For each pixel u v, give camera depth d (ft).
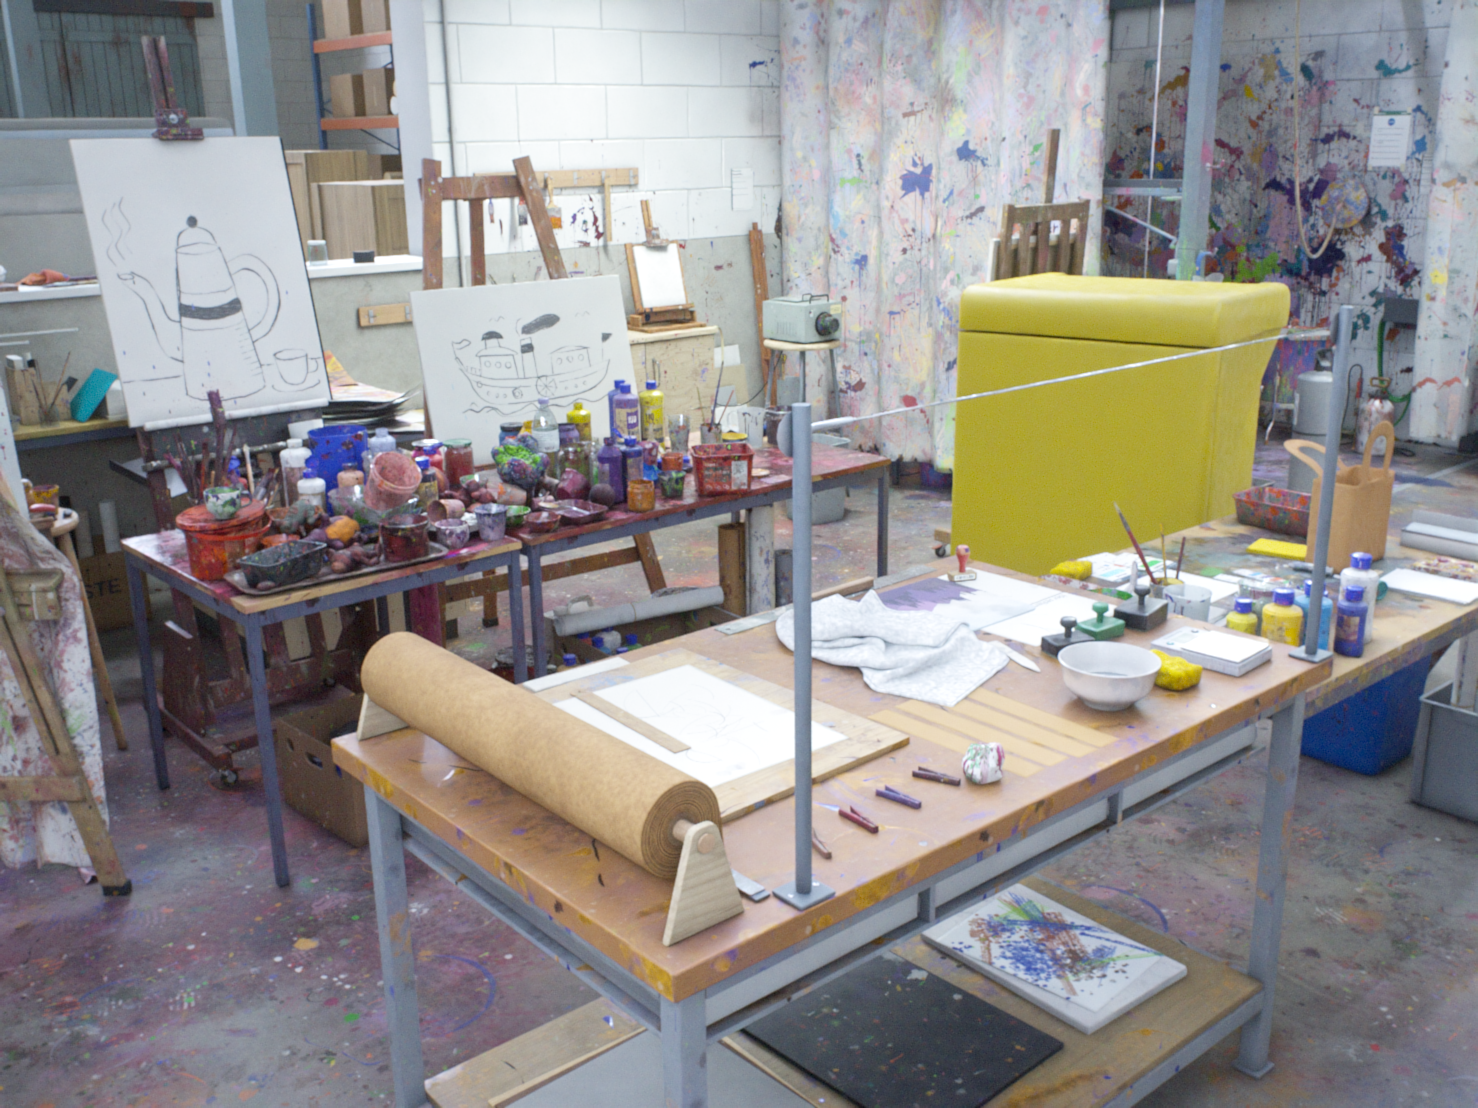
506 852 6.210
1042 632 8.807
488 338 15.701
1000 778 6.792
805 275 25.509
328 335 20.061
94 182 12.943
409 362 20.963
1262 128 27.835
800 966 6.204
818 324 22.337
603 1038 8.427
